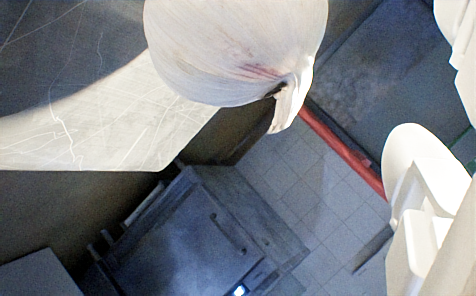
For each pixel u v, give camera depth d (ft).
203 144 9.234
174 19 0.334
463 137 9.528
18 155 0.452
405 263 0.366
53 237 7.666
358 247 9.754
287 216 10.313
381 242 9.605
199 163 9.917
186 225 7.969
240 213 8.267
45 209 6.782
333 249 9.926
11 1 0.319
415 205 0.470
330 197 10.014
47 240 7.594
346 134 10.234
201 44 0.340
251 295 7.491
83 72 0.426
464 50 0.381
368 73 10.249
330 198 10.013
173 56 0.351
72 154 0.517
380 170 9.684
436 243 0.359
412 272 0.349
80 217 7.808
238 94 0.377
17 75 0.374
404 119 9.937
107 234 8.910
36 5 0.336
